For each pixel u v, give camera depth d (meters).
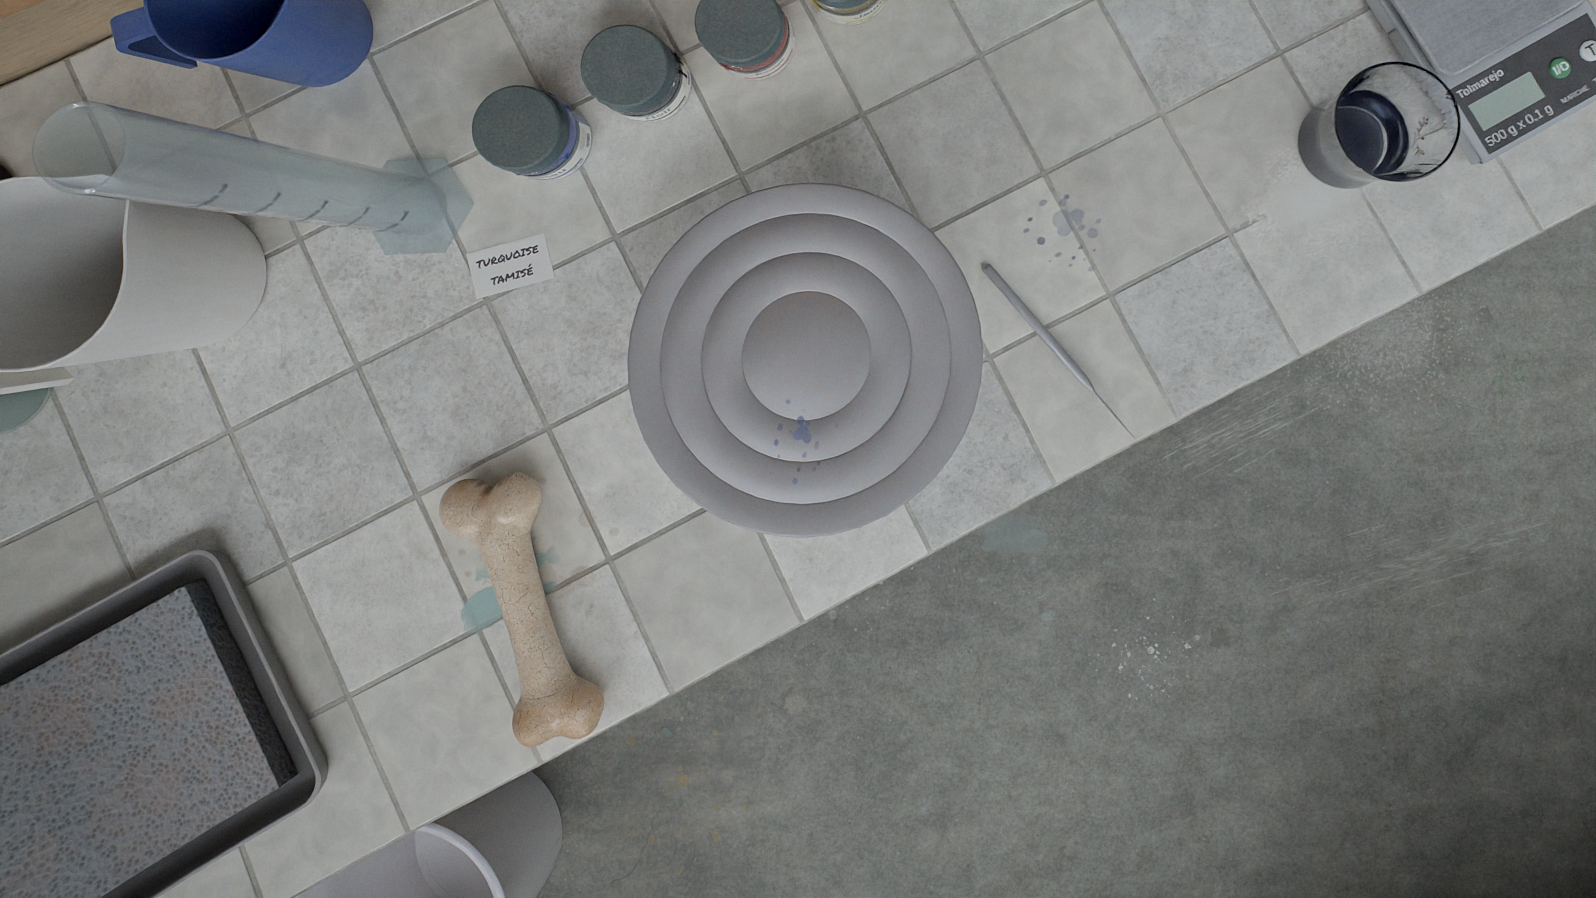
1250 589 1.605
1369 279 0.779
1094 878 1.559
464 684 0.744
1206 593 1.604
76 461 0.760
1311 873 1.561
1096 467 1.623
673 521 0.757
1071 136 0.790
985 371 0.770
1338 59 0.797
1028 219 0.782
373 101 0.790
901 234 0.671
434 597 0.751
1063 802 1.570
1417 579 1.608
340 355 0.769
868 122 0.791
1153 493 1.619
